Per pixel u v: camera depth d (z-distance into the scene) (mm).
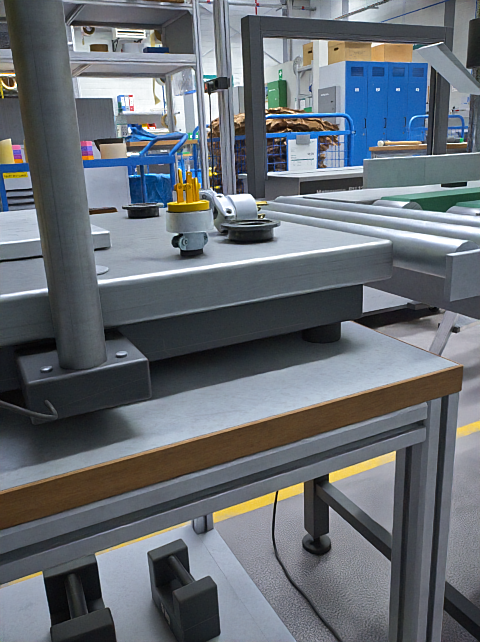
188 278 438
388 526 1422
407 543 536
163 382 479
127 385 378
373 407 450
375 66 6358
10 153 2812
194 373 495
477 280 511
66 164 331
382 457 1732
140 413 424
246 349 548
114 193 3604
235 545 1380
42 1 305
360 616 1156
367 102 6429
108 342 416
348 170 2806
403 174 977
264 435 408
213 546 1137
